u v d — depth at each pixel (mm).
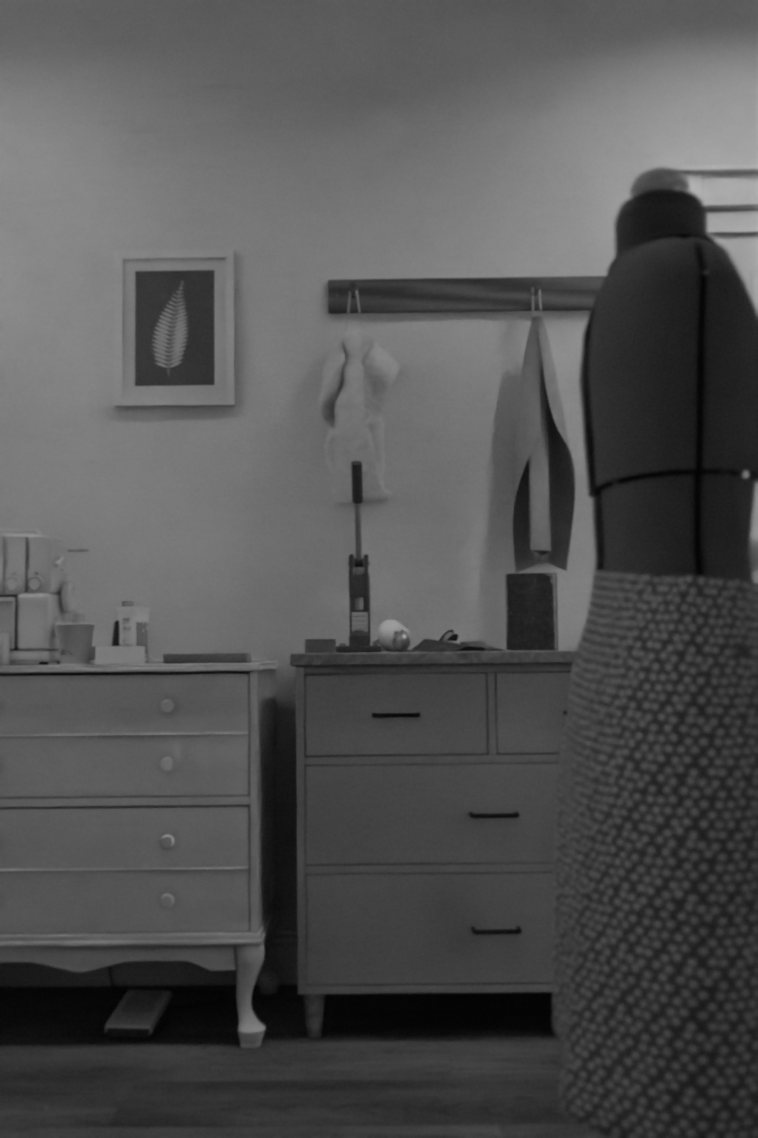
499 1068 2392
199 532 3103
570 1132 2074
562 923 1395
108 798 2576
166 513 3108
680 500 1210
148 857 2567
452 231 3153
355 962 2585
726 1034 1120
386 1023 2687
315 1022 2593
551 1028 2639
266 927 2653
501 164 3165
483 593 3084
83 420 3128
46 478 3118
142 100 3188
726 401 1196
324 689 2628
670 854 1149
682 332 1189
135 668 2581
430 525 3098
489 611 3081
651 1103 1136
